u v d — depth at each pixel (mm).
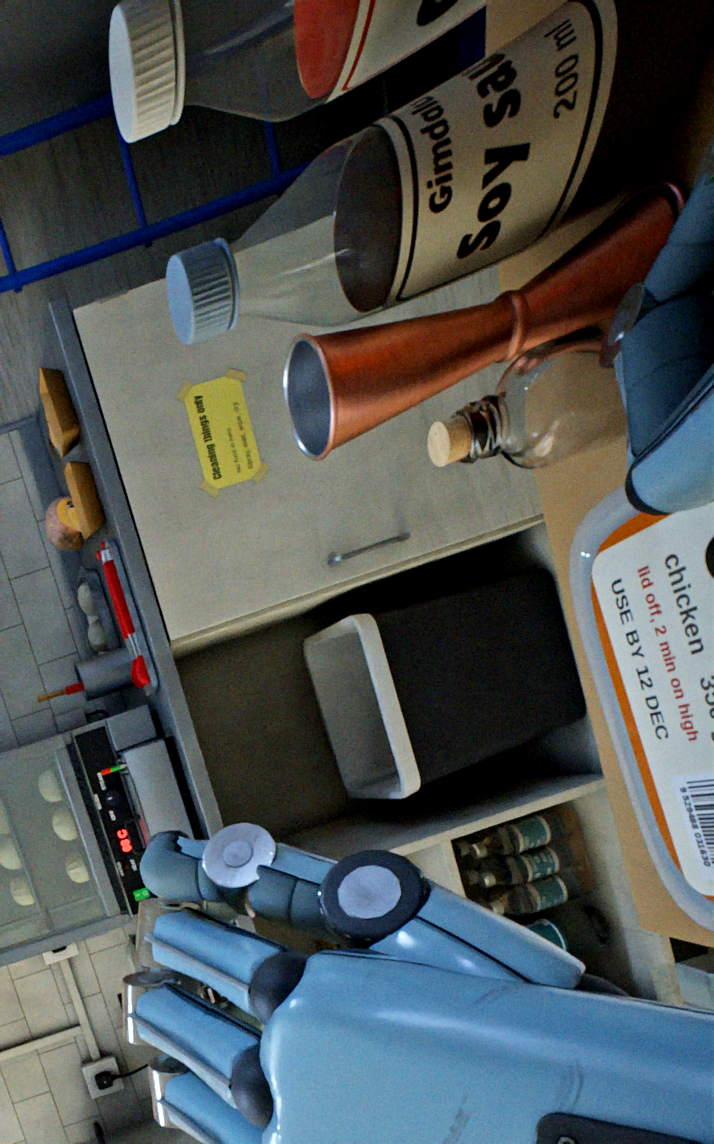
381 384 340
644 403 204
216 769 2083
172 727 1602
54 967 2139
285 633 2048
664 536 309
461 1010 165
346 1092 176
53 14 1643
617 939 1812
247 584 1538
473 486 1535
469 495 1537
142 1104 2198
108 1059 2144
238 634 1899
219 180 1928
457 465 1529
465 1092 161
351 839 1832
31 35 1659
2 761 1667
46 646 2034
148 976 260
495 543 1774
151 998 247
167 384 1487
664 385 203
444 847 1641
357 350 337
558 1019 157
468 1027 163
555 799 1638
